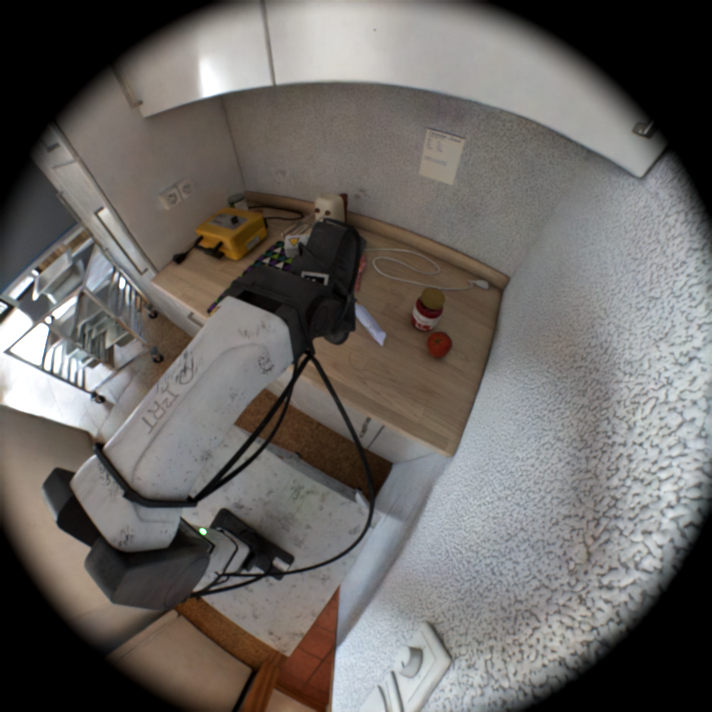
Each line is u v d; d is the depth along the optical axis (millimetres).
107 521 76
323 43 179
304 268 234
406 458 936
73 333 934
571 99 126
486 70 147
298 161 701
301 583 386
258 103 524
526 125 317
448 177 536
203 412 129
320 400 841
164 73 254
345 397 556
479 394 552
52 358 944
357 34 160
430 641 156
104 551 65
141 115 368
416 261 763
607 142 135
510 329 522
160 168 531
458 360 603
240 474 489
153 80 271
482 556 208
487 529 235
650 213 128
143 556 82
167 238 721
